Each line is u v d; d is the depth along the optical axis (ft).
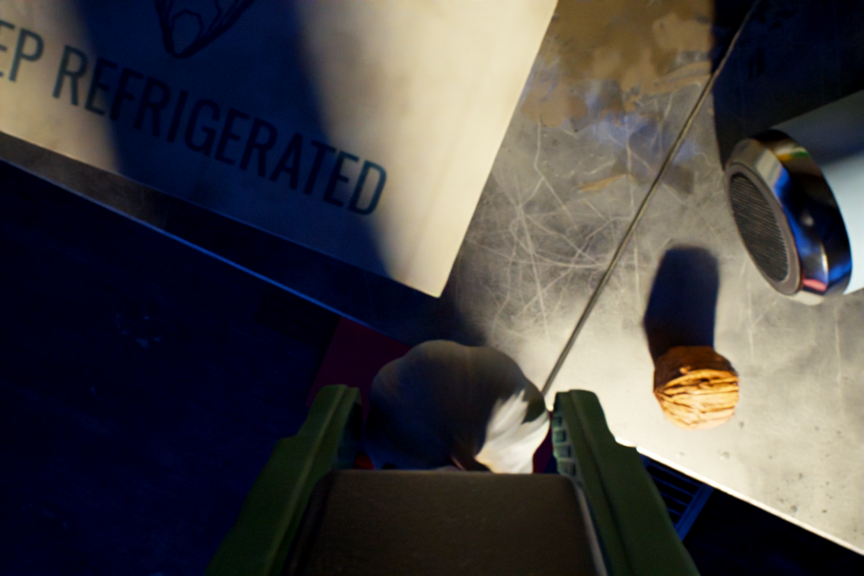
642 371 1.320
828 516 1.358
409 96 0.994
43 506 4.724
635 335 1.306
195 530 4.697
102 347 4.466
